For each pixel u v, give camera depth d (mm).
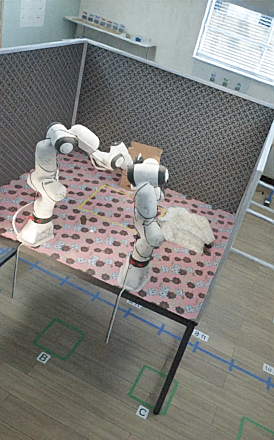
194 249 2756
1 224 2453
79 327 3032
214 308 3599
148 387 2760
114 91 3224
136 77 3125
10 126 2628
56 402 2504
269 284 4116
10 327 2872
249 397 2908
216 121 3074
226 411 2764
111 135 3386
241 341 3349
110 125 3352
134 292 2262
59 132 2142
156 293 2302
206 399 2801
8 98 2499
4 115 2525
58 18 5936
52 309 3108
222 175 3231
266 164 6237
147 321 3260
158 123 3220
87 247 2485
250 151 3087
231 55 5846
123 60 3103
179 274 2500
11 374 2579
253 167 3129
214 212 3286
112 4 6125
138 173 2069
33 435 2307
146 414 2592
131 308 3333
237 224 1890
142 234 2195
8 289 3159
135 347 3013
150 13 5983
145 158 3076
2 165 2707
